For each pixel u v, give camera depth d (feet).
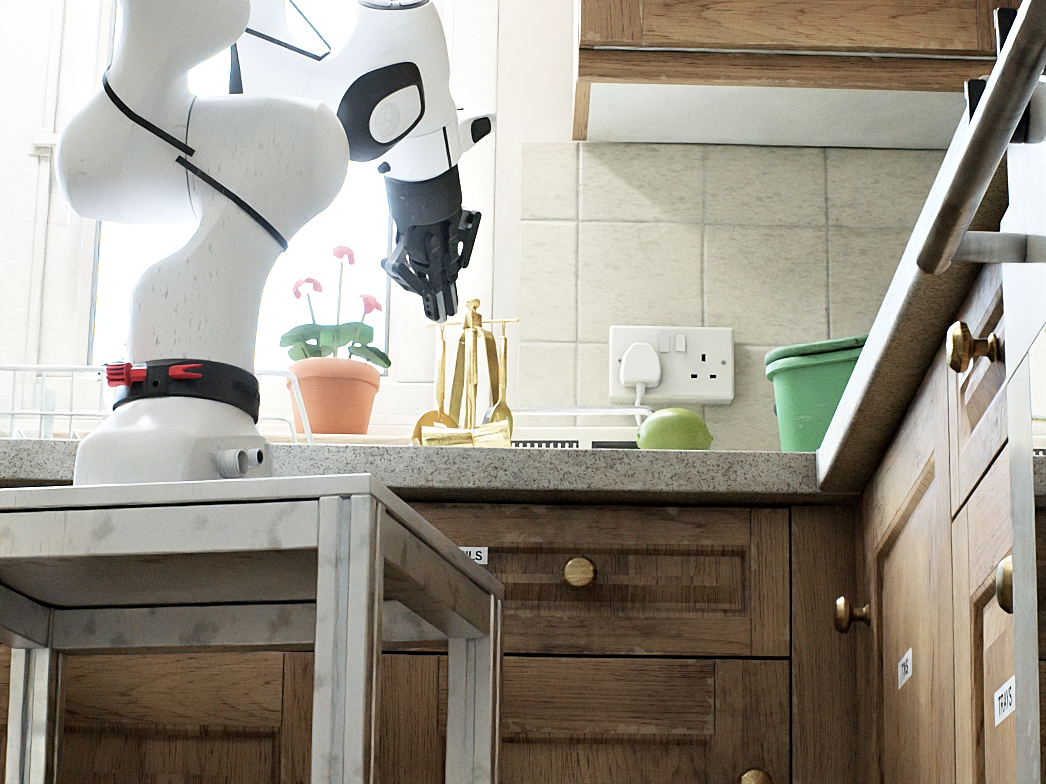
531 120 10.801
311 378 10.453
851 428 7.516
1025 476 4.959
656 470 8.254
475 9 11.408
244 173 7.410
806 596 8.287
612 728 8.170
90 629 7.909
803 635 8.254
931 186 10.722
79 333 11.104
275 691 8.186
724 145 10.784
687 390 10.370
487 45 11.364
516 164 10.750
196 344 7.299
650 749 8.179
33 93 11.282
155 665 8.202
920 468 6.991
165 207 7.525
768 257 10.631
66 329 11.074
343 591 6.503
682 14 9.800
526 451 8.264
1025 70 4.101
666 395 10.365
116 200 7.518
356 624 6.449
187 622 7.844
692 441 8.432
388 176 8.647
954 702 6.358
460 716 7.571
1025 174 4.999
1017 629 5.003
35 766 7.826
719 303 10.577
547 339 10.527
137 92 7.385
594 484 8.239
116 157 7.462
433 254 8.843
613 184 10.704
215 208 7.400
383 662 8.215
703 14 9.802
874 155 10.754
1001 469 5.799
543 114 10.809
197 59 7.371
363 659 6.421
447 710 7.586
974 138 4.427
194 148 7.449
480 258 11.107
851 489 8.185
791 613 8.284
